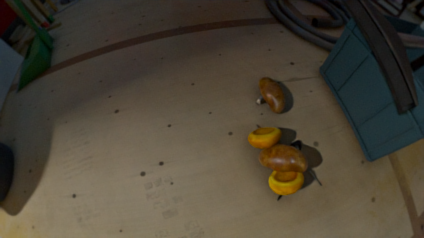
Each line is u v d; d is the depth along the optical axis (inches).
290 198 13.39
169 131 16.25
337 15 25.94
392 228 10.97
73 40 24.02
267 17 25.46
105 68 20.26
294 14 26.52
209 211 13.05
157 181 14.10
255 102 17.76
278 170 12.92
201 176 14.37
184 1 27.86
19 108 17.61
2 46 17.97
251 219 12.71
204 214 12.93
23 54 24.03
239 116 17.00
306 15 26.67
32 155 14.51
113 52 21.68
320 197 13.27
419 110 8.15
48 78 20.03
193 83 18.85
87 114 17.09
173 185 13.98
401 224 10.95
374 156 13.28
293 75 19.59
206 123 16.65
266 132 14.16
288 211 12.89
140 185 13.88
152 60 20.62
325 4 27.75
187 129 16.36
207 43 21.98
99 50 22.07
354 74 14.33
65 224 11.64
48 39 22.78
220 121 16.75
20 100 18.30
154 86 18.70
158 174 14.38
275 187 12.13
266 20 24.96
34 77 20.05
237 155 15.22
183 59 20.59
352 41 13.41
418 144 15.09
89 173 14.12
